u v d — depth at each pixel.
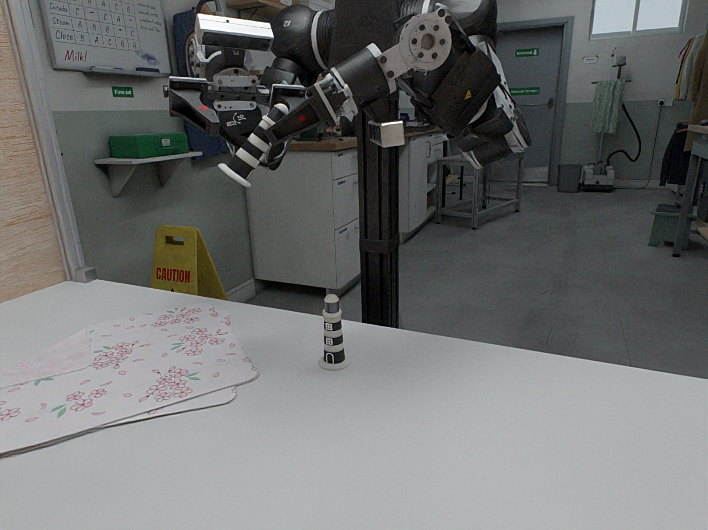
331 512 0.396
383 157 0.844
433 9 0.723
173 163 2.037
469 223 4.452
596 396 0.542
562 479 0.423
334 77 0.513
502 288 2.823
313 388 0.575
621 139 5.931
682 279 2.877
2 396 0.561
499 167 6.814
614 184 6.097
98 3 1.734
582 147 6.132
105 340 0.695
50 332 0.750
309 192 2.502
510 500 0.402
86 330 0.724
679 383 0.562
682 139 4.863
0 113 0.847
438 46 0.488
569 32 5.802
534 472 0.432
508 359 0.627
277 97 0.597
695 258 3.255
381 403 0.541
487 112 0.592
